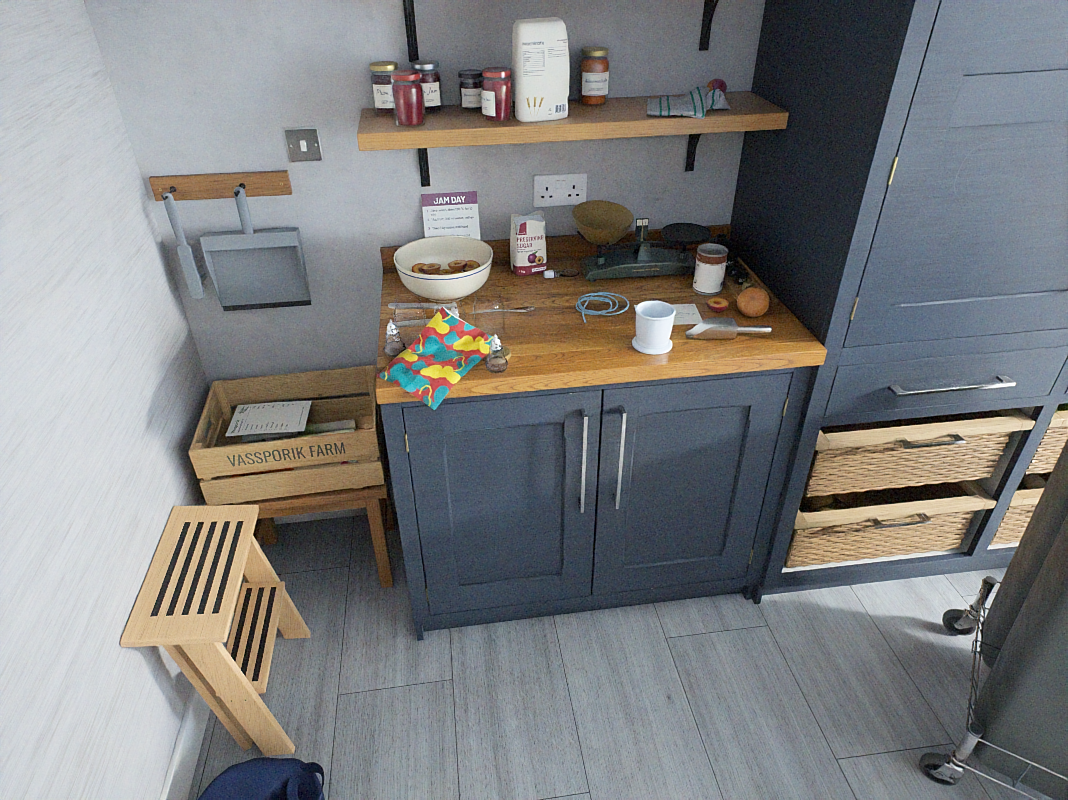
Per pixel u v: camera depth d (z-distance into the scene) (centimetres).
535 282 191.4
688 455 179.2
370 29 168.2
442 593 193.3
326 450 187.3
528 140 163.5
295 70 170.7
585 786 172.0
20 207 126.2
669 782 172.6
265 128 176.8
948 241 153.0
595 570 196.8
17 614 115.3
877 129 137.2
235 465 185.0
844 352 164.4
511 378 153.2
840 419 175.7
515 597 198.3
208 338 205.5
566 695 191.4
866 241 149.1
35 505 122.4
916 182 143.3
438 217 193.0
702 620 210.8
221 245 183.0
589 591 201.3
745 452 180.1
